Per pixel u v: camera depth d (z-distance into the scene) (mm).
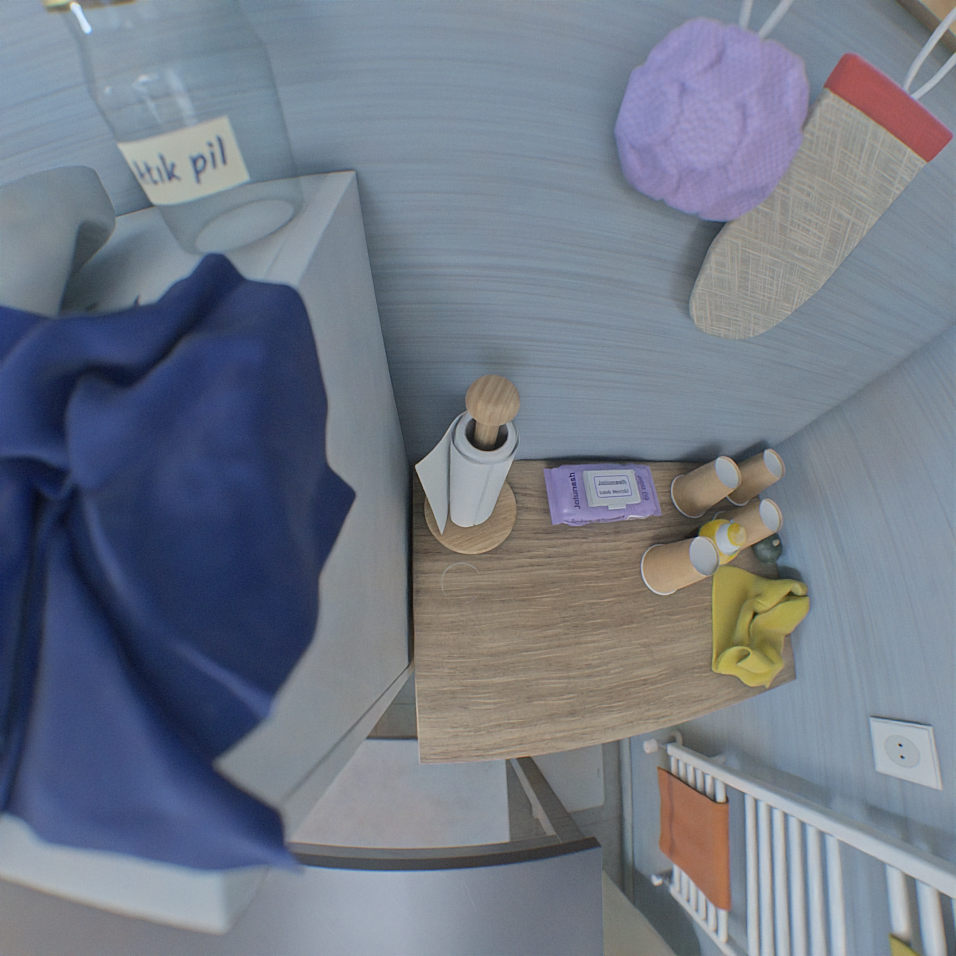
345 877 315
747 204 115
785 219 141
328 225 137
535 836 983
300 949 259
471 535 520
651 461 620
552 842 396
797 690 475
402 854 375
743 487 567
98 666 53
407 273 251
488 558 525
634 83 92
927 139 78
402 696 1161
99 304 108
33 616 56
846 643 394
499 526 529
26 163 96
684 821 614
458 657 467
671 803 680
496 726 434
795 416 466
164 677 61
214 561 74
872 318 251
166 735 51
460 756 413
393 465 402
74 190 79
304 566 99
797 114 74
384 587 317
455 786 869
